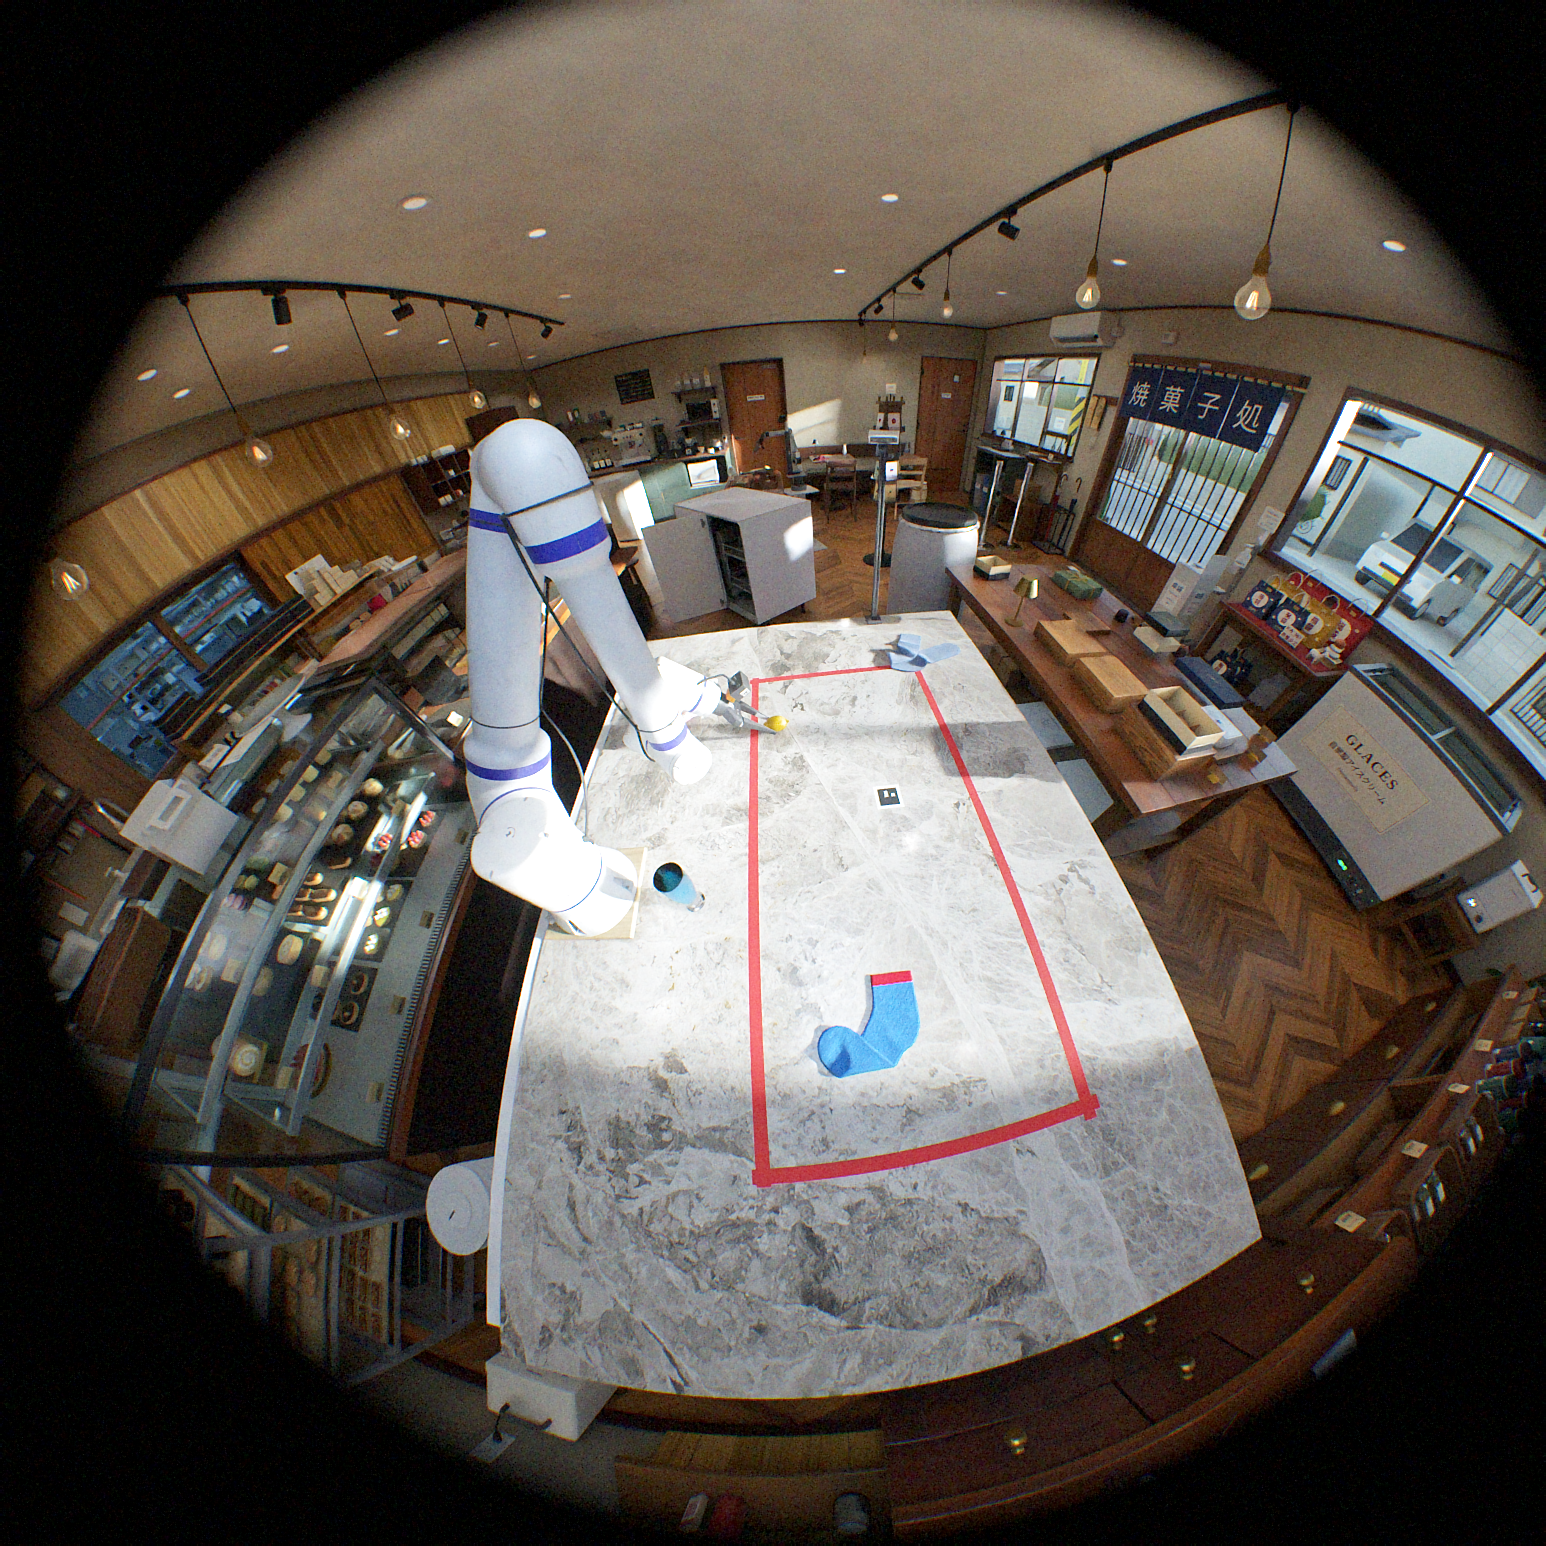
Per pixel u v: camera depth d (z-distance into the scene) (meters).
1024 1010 0.559
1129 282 1.462
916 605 2.035
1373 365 0.678
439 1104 0.663
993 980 0.599
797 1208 0.389
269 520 1.165
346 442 1.564
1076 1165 0.387
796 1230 0.367
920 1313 0.275
